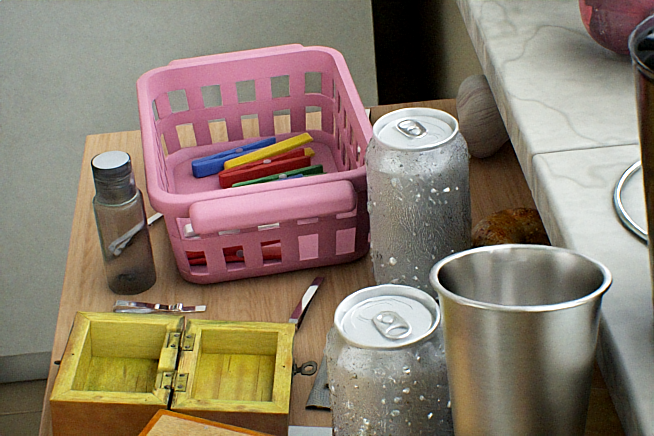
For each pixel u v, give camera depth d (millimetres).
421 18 2281
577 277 638
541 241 945
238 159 1088
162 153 1083
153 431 753
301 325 923
